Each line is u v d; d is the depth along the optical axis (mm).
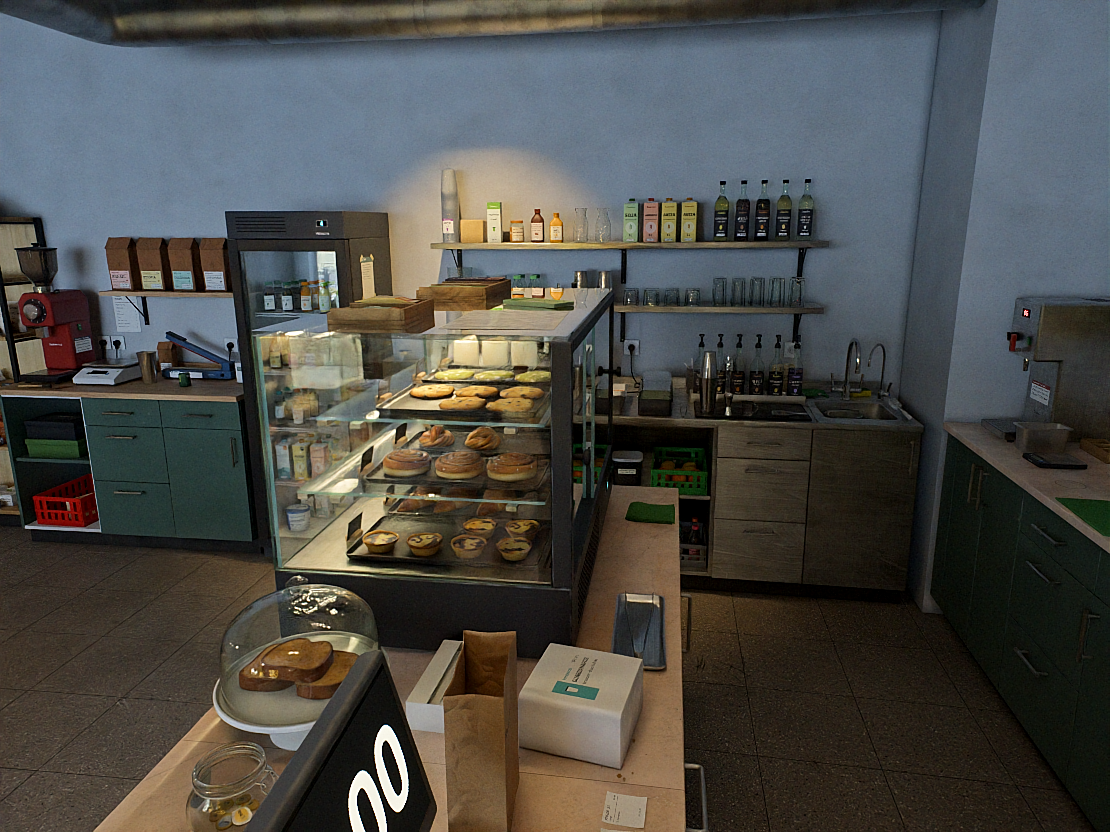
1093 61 2987
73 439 4289
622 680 1211
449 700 937
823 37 3708
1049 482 2594
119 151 4399
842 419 3497
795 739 2719
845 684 3037
